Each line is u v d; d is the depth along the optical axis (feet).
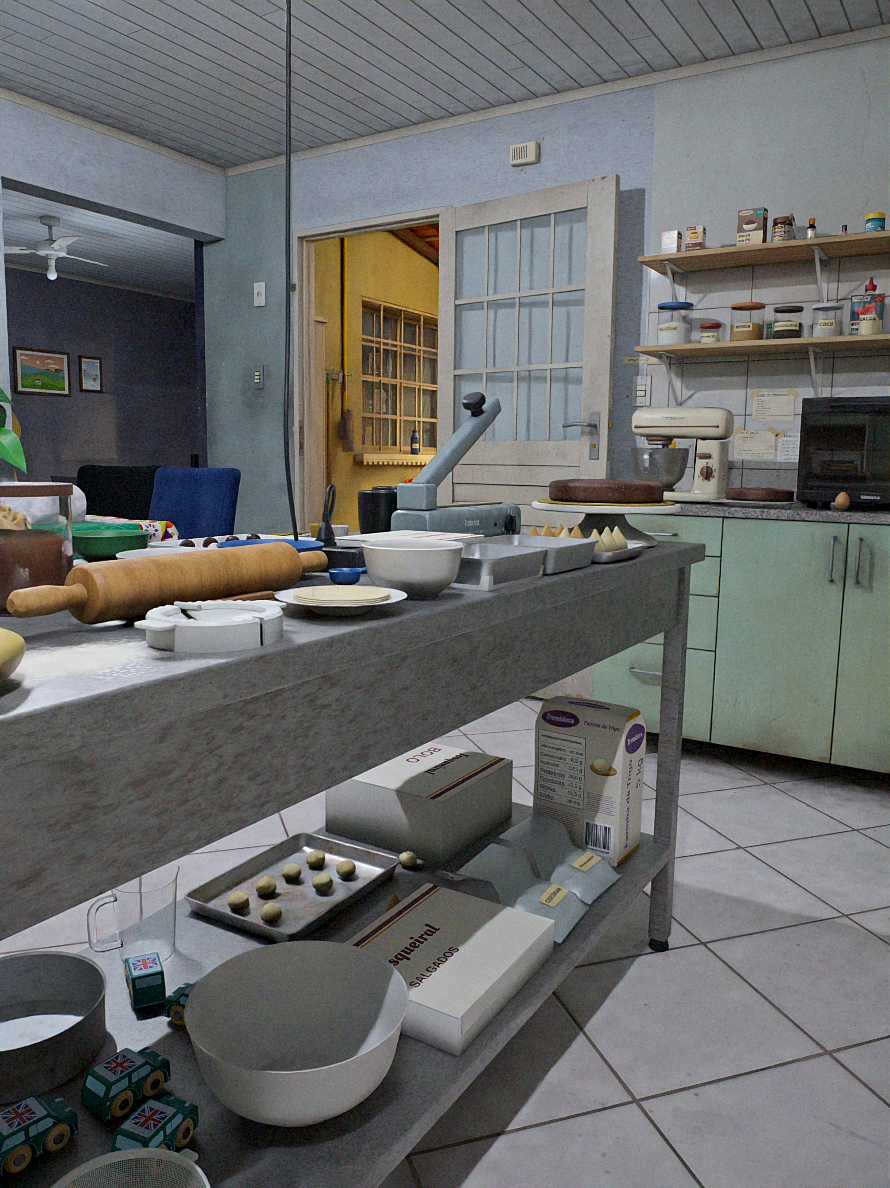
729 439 11.090
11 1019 4.011
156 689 2.087
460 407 13.095
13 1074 3.470
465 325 12.894
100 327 24.677
